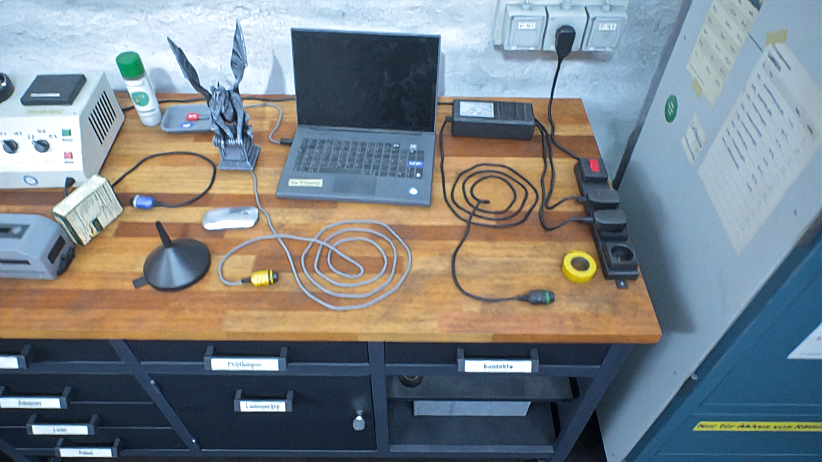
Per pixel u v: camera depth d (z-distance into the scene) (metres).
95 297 1.001
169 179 1.210
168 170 1.229
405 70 1.228
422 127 1.291
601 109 1.551
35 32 1.368
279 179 1.215
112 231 1.107
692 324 1.091
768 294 0.865
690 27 1.110
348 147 1.263
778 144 0.841
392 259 1.069
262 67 1.448
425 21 1.331
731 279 0.961
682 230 1.134
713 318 1.016
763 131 0.877
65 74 1.204
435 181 1.217
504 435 1.469
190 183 1.202
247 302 0.999
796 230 0.801
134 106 1.377
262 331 0.960
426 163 1.232
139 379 1.145
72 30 1.366
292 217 1.139
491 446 1.449
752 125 0.906
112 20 1.345
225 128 1.137
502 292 1.021
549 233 1.119
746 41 0.925
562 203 1.177
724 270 0.983
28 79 1.221
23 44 1.398
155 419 1.294
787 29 0.823
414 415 1.502
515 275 1.047
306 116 1.295
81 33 1.373
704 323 1.047
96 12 1.328
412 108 1.269
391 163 1.228
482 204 1.172
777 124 0.844
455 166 1.251
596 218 1.059
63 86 1.174
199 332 0.962
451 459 1.644
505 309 0.996
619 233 1.069
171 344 1.044
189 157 1.259
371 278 1.038
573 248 1.094
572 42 1.224
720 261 0.995
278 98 1.415
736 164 0.949
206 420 1.297
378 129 1.298
